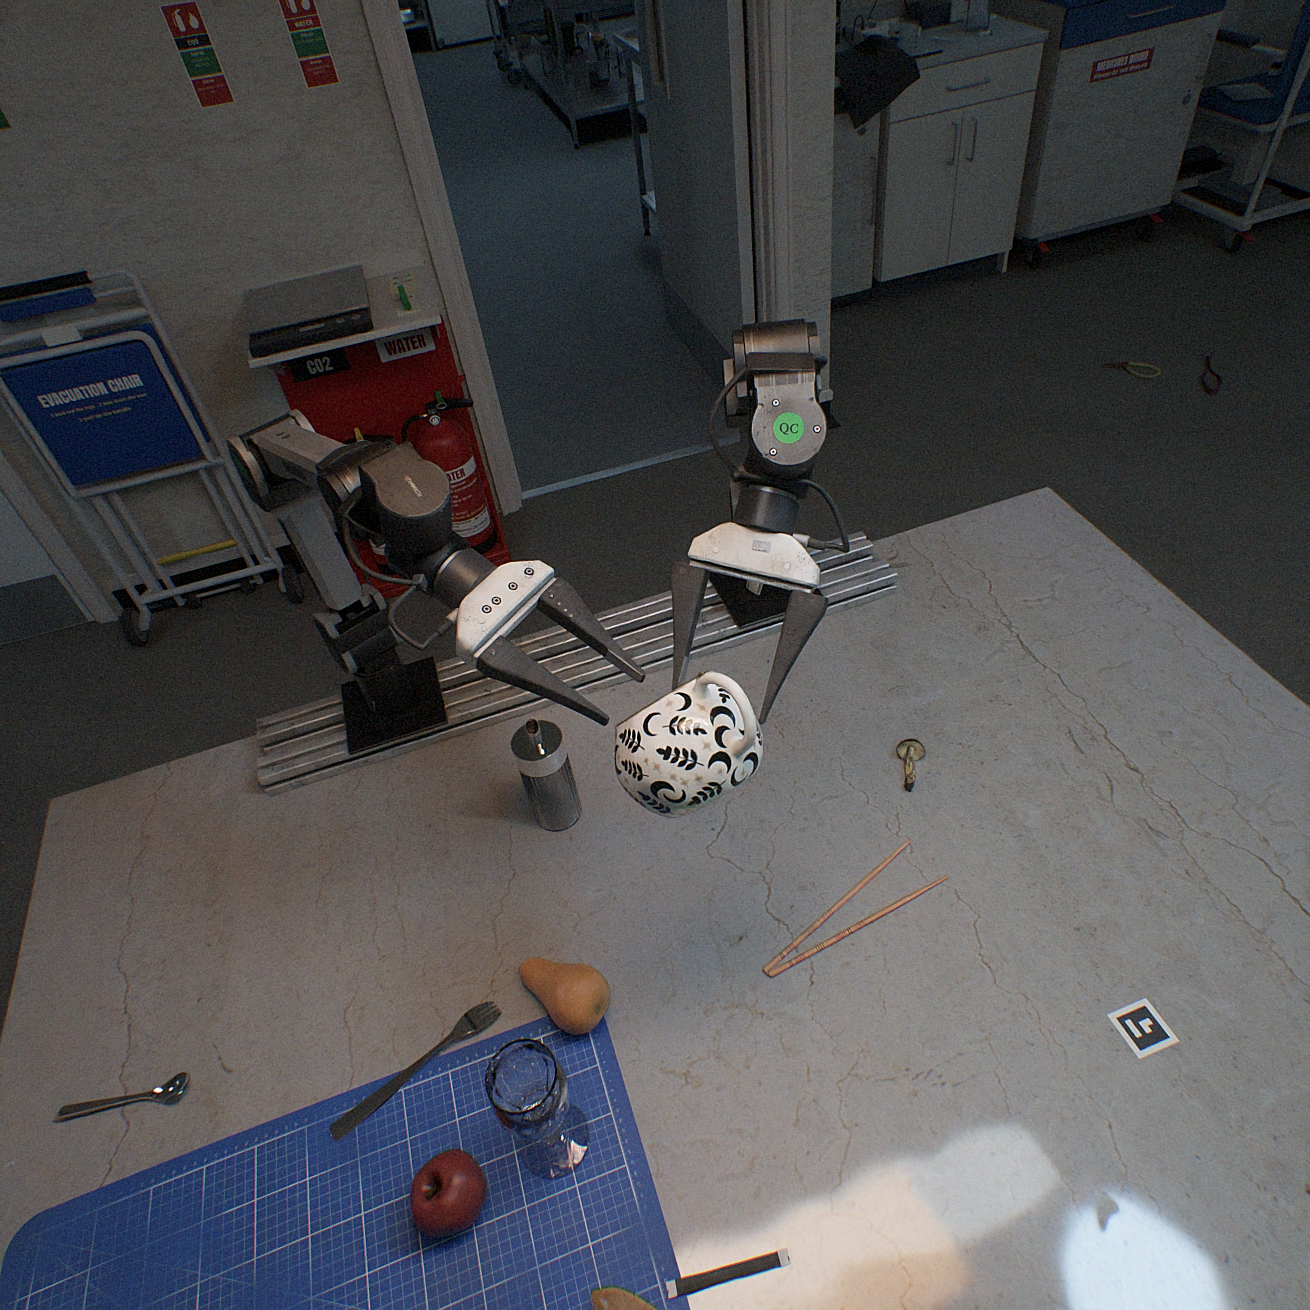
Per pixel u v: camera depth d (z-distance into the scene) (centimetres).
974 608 138.7
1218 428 309.7
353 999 104.7
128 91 216.8
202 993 107.2
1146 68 362.3
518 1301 82.4
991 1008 96.4
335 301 236.6
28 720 270.3
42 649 293.0
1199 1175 84.1
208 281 246.5
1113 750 117.8
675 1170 88.7
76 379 237.9
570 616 80.3
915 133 355.5
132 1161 94.9
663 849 114.5
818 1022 97.3
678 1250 84.0
